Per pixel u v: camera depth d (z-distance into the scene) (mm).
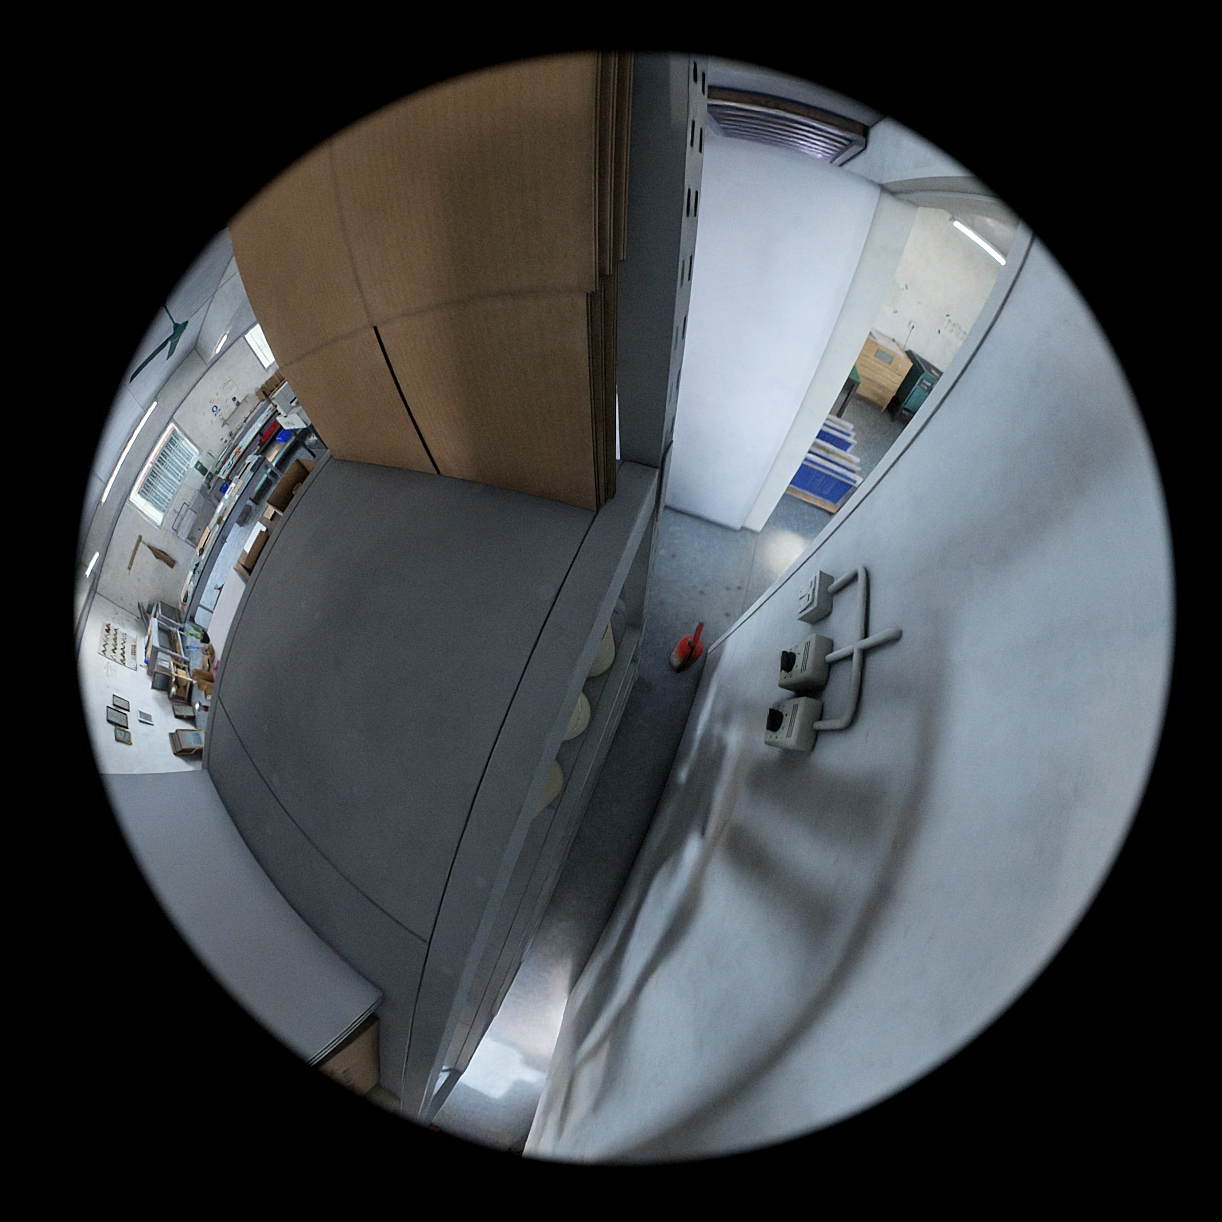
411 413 224
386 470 306
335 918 129
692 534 2171
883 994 74
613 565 252
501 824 185
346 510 288
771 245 569
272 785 173
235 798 154
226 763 169
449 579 251
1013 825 78
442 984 120
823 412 1166
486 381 177
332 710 209
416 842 175
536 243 89
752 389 1190
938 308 1490
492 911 180
